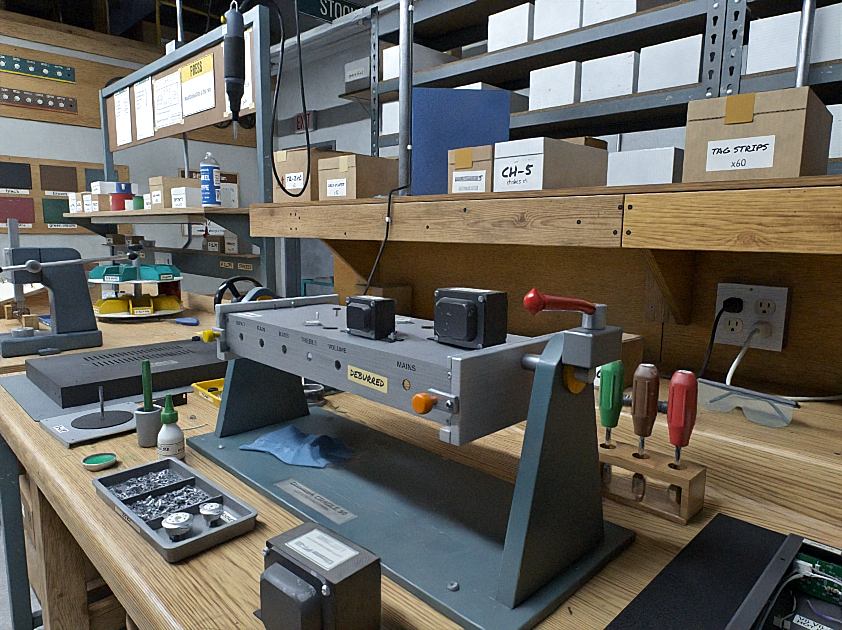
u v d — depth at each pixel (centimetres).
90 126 472.9
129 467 85.2
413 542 63.5
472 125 149.9
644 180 141.9
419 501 73.1
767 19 119.2
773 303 101.9
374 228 136.6
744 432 79.2
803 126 79.0
